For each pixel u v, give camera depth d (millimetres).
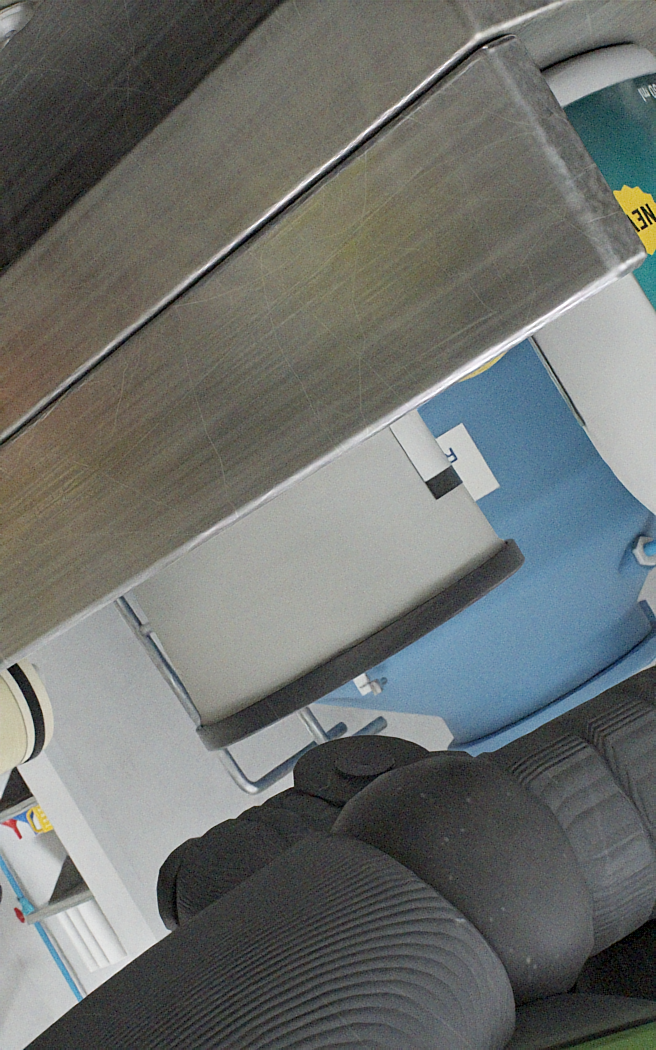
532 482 3722
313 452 553
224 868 193
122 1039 144
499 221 477
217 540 670
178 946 152
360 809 163
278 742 4576
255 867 193
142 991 148
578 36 534
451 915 153
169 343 575
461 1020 149
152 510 612
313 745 4204
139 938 4290
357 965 148
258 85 511
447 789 161
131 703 4403
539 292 477
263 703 671
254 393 559
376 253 507
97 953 6804
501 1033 153
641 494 563
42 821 6673
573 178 461
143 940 4282
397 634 662
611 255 461
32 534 660
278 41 501
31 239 716
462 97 469
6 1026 7439
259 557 667
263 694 674
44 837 7060
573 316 549
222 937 151
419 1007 147
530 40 496
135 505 616
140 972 151
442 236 490
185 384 578
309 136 507
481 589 677
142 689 4429
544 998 160
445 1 462
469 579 676
